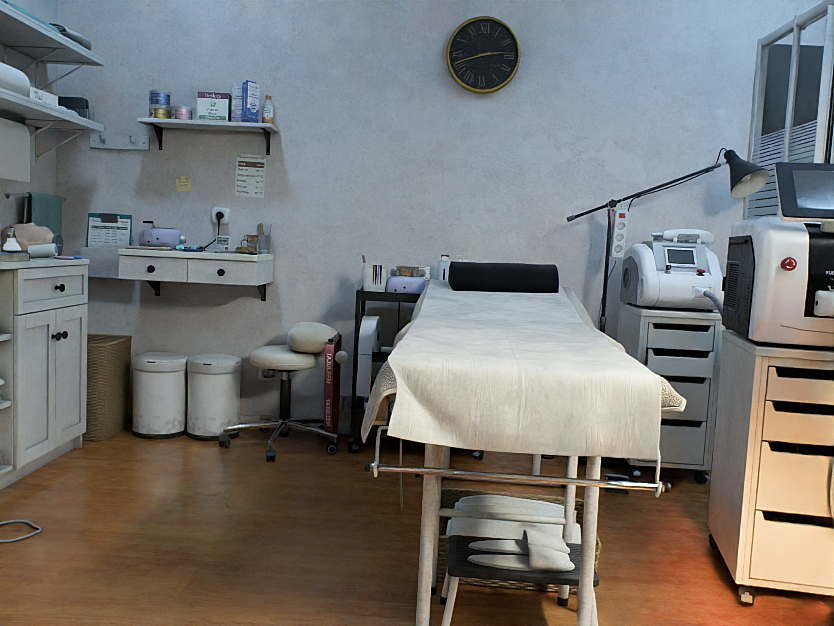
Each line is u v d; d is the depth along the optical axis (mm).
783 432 2210
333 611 2124
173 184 3981
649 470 3658
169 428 3804
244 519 2777
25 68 3474
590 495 1847
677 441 3459
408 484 3270
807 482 2208
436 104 3907
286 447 3751
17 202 3638
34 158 3772
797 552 2228
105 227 4000
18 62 3585
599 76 3871
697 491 3367
